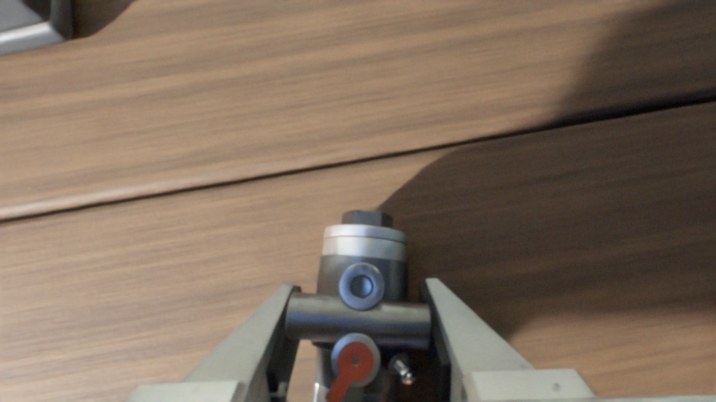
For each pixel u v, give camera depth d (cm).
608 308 10.6
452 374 7.0
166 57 13.5
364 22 13.5
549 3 13.4
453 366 6.9
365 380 7.4
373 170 12.0
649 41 12.8
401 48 13.2
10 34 12.7
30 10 11.9
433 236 11.3
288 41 13.4
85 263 11.6
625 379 10.0
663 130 12.0
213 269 11.3
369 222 9.5
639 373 10.1
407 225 11.5
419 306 8.0
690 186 11.4
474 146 12.1
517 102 12.4
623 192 11.5
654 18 13.0
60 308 11.2
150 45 13.6
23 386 10.6
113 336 10.9
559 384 5.5
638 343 10.3
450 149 12.1
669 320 10.4
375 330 7.7
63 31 13.0
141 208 12.0
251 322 8.1
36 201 12.1
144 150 12.5
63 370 10.7
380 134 12.3
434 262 11.1
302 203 11.8
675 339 10.3
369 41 13.3
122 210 12.0
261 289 11.1
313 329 7.7
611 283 10.7
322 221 11.6
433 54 13.0
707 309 10.4
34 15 12.1
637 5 13.2
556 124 12.4
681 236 11.0
